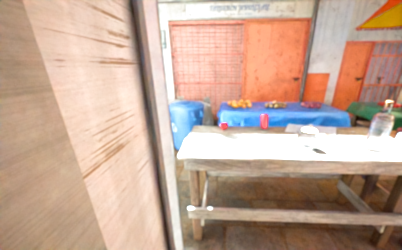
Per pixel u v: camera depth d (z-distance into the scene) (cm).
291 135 123.4
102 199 42.5
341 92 373.1
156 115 63.7
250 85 377.7
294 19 327.6
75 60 34.4
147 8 52.3
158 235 80.1
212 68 379.3
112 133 46.1
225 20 337.8
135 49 57.7
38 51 27.5
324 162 94.1
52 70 29.8
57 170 30.9
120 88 49.5
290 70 363.0
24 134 25.7
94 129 39.7
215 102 391.8
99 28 41.0
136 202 59.3
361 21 322.0
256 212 109.0
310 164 94.9
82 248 36.6
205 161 97.4
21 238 25.4
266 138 118.4
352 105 302.6
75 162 34.6
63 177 32.1
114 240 47.4
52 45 29.8
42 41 28.1
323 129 133.4
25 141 25.8
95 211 40.2
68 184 33.1
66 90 32.5
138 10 51.9
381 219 106.3
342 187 148.6
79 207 35.7
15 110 24.6
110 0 44.8
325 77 358.9
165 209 81.4
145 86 62.7
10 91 24.0
